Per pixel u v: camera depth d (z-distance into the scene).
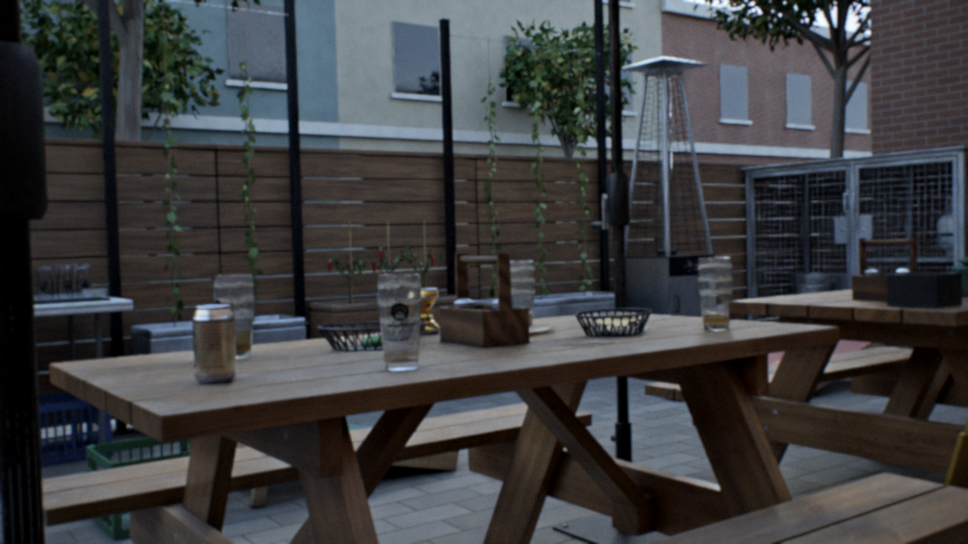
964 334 2.598
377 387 1.409
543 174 6.678
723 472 1.987
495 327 1.883
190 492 1.997
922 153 6.625
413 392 1.445
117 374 1.628
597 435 4.527
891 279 2.599
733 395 1.956
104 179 4.878
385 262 5.579
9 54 0.889
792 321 3.058
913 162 6.682
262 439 1.549
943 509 1.741
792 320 3.058
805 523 1.680
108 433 4.361
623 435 3.012
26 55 0.903
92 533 3.185
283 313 5.538
